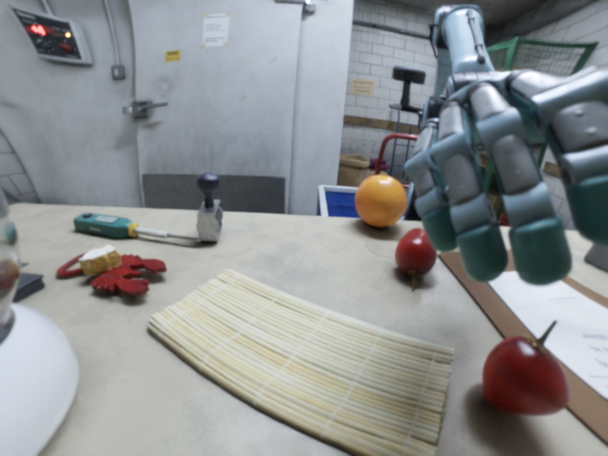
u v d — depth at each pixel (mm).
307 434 149
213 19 1245
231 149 1588
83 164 1605
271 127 1549
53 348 128
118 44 1308
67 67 1339
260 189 1701
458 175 110
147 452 126
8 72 1346
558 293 288
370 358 205
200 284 284
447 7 499
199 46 1308
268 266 329
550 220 73
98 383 156
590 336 224
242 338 216
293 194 1814
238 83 1427
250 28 1290
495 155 94
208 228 352
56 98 1406
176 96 1422
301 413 156
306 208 1860
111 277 249
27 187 1616
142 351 190
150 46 1271
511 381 140
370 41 3081
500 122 91
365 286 307
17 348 114
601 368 193
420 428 145
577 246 444
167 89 1397
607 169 68
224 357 191
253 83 1434
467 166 109
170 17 1214
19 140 1502
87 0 1218
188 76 1379
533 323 238
